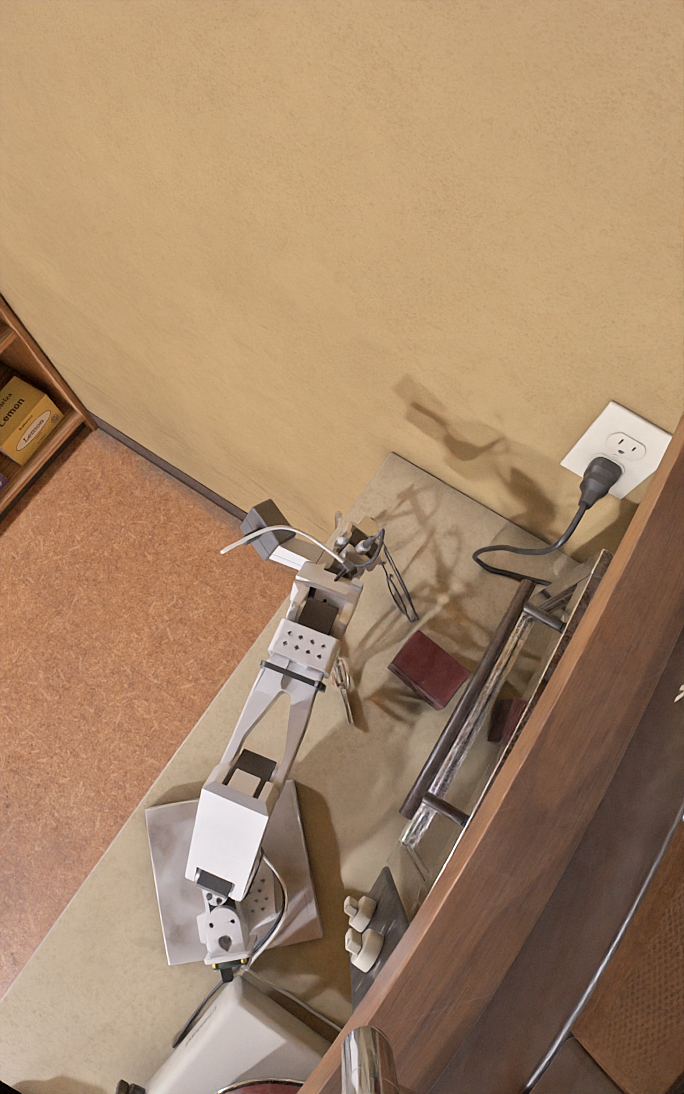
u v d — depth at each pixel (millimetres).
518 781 191
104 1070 501
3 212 809
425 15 275
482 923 176
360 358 609
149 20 367
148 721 1474
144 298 792
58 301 1011
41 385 1652
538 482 610
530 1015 131
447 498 726
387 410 668
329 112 367
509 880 180
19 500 1672
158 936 553
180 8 346
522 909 177
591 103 270
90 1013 522
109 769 1430
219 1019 480
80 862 1351
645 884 127
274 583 1606
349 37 310
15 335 1294
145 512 1669
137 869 575
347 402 708
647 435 449
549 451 553
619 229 324
